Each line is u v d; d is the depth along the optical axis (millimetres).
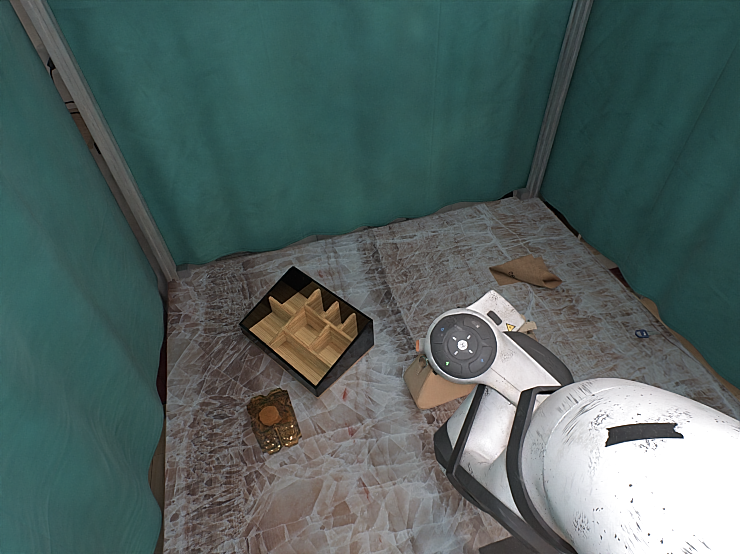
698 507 180
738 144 836
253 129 1054
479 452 482
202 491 852
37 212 682
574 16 1077
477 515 803
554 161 1328
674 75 920
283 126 1090
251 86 995
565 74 1153
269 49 968
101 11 838
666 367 990
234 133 1050
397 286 1188
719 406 925
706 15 838
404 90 1108
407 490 836
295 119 1090
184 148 1060
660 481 193
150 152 1028
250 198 1177
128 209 1636
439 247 1285
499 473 349
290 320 1045
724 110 836
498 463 360
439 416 932
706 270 937
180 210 1146
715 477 183
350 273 1229
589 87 1138
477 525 792
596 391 281
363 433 914
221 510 828
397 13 989
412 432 911
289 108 1069
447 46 1061
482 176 1355
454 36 1056
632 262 1134
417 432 911
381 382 993
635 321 1078
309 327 1089
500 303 625
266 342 1064
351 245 1308
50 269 647
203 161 1095
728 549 172
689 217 959
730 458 187
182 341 1095
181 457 899
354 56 1020
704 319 981
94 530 630
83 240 823
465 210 1396
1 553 436
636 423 227
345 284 1202
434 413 937
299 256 1285
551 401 317
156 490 1742
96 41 864
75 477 602
